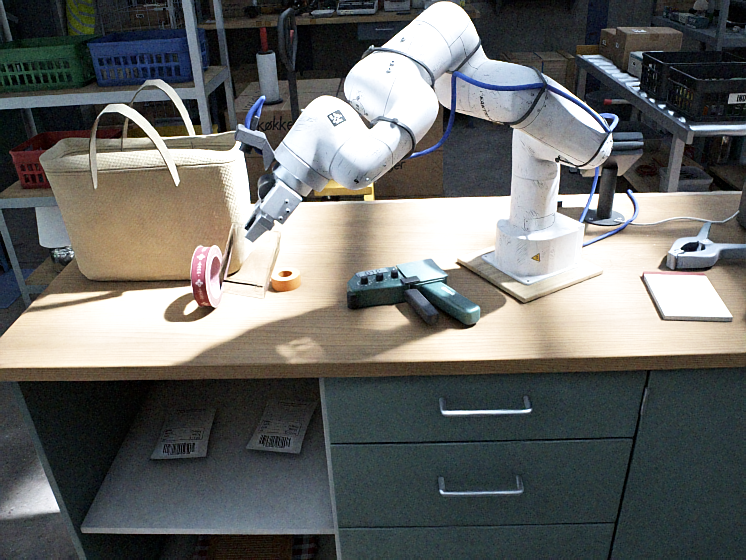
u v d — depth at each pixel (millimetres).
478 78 864
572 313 1047
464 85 882
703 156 3953
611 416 1021
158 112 5338
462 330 1017
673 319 1015
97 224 1138
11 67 2733
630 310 1047
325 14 4955
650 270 1163
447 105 932
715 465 1067
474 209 1444
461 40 845
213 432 1458
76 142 1196
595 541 1160
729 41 3526
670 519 1130
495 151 4760
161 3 5542
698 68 2782
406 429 1042
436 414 1026
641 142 1232
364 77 807
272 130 3490
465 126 5380
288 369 966
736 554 1173
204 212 1131
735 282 1112
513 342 982
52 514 1896
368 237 1336
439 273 1108
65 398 1195
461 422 1033
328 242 1323
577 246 1156
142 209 1126
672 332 986
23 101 2504
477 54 884
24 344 1032
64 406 1191
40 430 1105
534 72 839
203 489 1307
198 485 1317
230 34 5714
